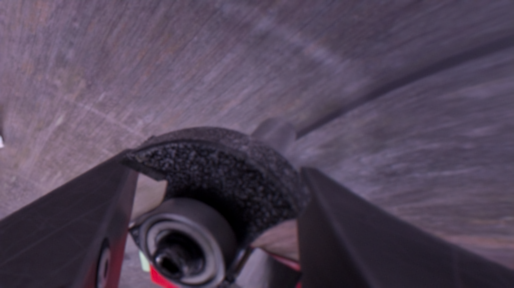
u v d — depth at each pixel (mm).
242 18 135
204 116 180
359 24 120
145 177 242
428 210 171
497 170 147
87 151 245
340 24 122
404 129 143
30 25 178
